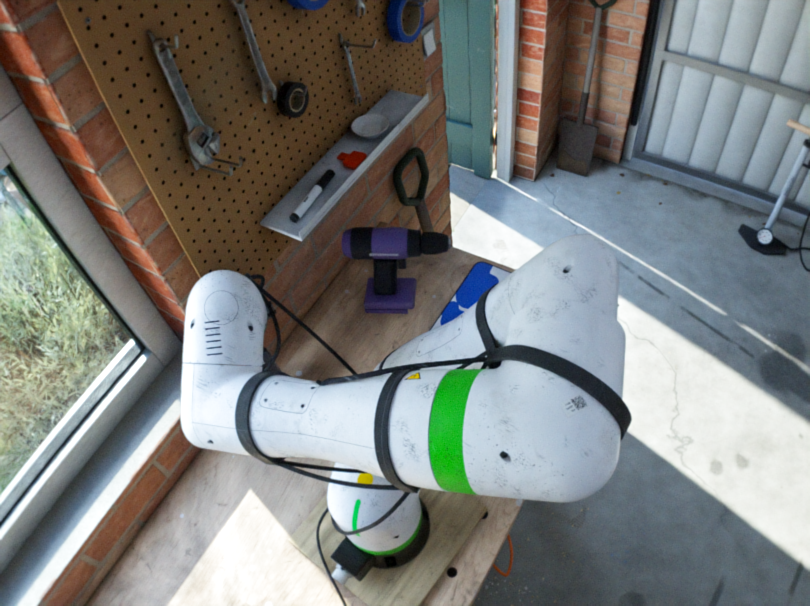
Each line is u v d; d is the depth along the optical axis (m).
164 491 1.063
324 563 0.939
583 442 0.458
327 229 1.277
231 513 1.035
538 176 2.826
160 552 0.993
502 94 2.450
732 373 2.038
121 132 0.691
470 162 2.841
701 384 2.028
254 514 1.030
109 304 0.958
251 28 0.796
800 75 2.035
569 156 2.767
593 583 1.647
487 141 2.643
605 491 1.829
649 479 1.833
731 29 2.078
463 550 0.956
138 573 0.968
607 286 0.570
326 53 1.004
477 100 2.493
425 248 1.094
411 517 0.823
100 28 0.602
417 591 0.906
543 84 2.377
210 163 0.821
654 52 2.378
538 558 1.719
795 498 1.703
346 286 1.356
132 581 0.959
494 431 0.484
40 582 0.848
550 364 0.496
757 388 1.984
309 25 0.933
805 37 1.909
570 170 2.813
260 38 0.846
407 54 1.255
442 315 1.273
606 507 1.795
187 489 1.071
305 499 1.042
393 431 0.531
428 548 0.950
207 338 0.679
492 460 0.483
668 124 2.596
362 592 0.912
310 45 0.957
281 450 0.627
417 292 1.323
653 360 2.118
